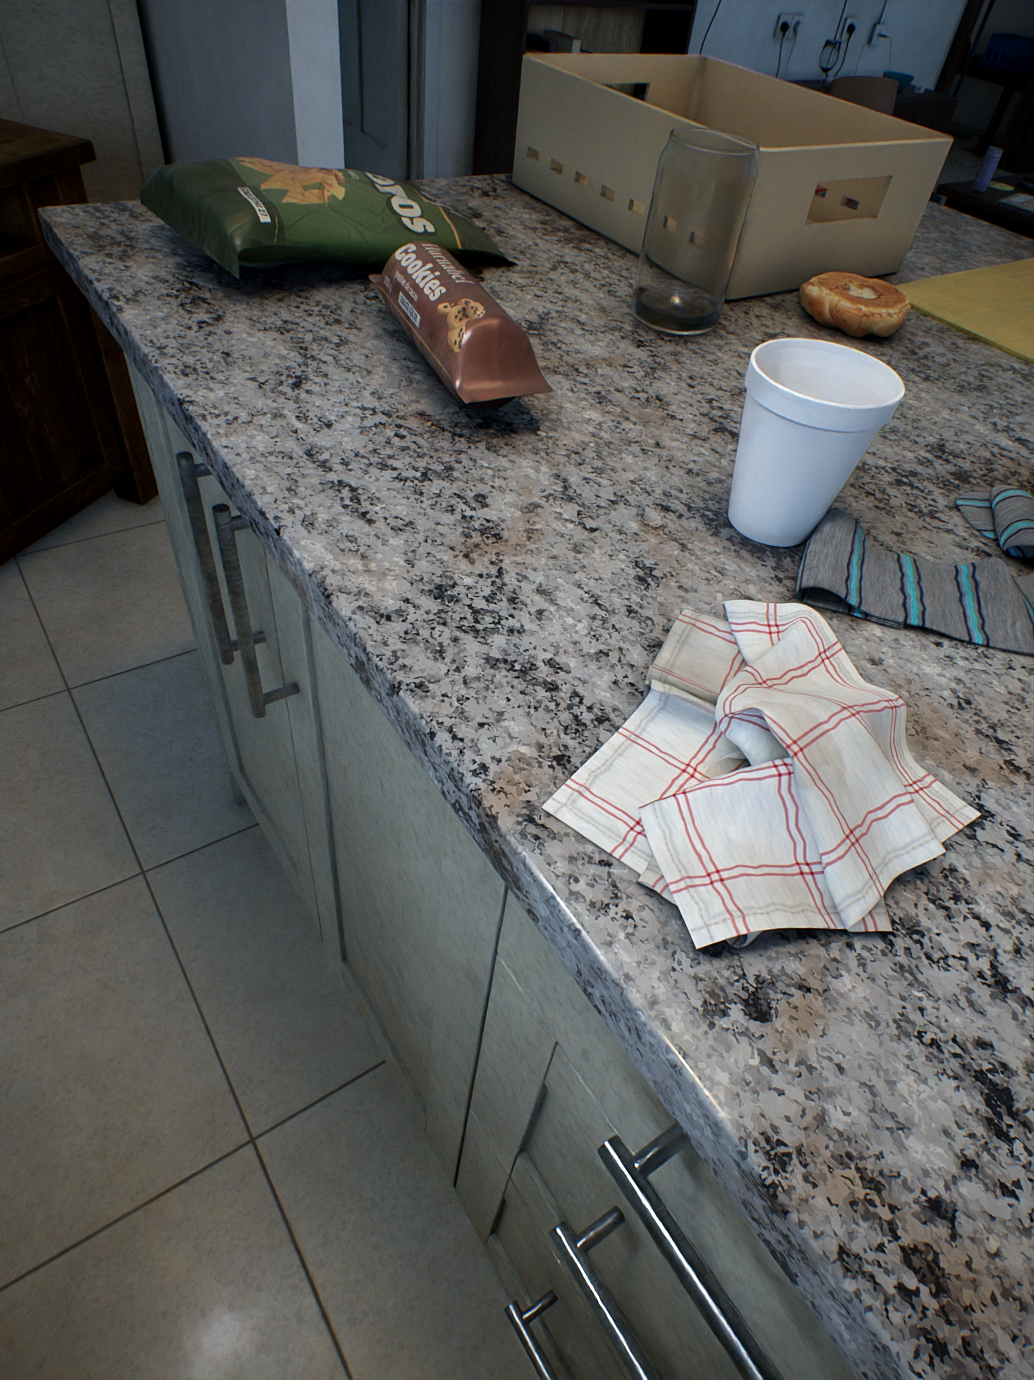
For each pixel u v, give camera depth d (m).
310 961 1.211
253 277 0.682
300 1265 0.957
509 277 0.738
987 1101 0.271
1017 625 0.441
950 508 0.533
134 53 2.129
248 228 0.612
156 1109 1.056
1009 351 0.729
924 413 0.628
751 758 0.345
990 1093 0.273
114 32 2.086
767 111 0.915
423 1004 0.767
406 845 0.626
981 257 0.921
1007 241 0.976
